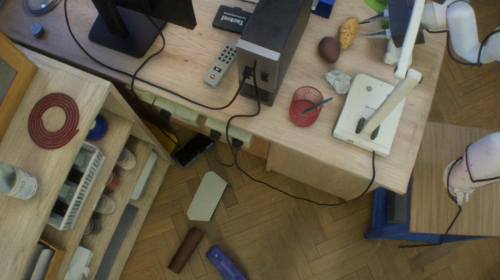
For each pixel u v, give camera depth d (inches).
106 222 56.62
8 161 36.78
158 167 69.63
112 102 43.89
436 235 64.08
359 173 43.11
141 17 47.64
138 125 50.33
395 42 43.07
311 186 72.49
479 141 37.38
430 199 48.98
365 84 44.49
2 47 32.66
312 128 44.43
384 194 66.02
